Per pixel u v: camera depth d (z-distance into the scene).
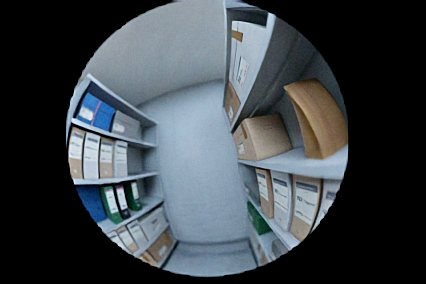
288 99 0.367
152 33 0.370
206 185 0.870
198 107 1.152
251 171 0.810
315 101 0.111
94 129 0.279
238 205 0.758
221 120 1.052
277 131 0.450
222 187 0.842
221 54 0.833
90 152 0.237
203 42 0.645
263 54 0.156
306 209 0.098
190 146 1.015
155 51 0.608
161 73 0.948
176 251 0.446
